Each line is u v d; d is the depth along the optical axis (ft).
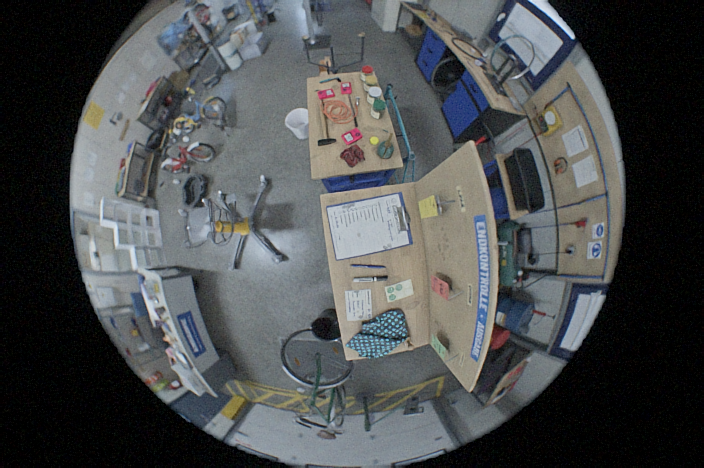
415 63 6.889
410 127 6.239
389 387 3.954
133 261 3.037
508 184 3.839
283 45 7.792
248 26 7.550
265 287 5.096
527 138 3.804
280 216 5.612
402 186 2.325
